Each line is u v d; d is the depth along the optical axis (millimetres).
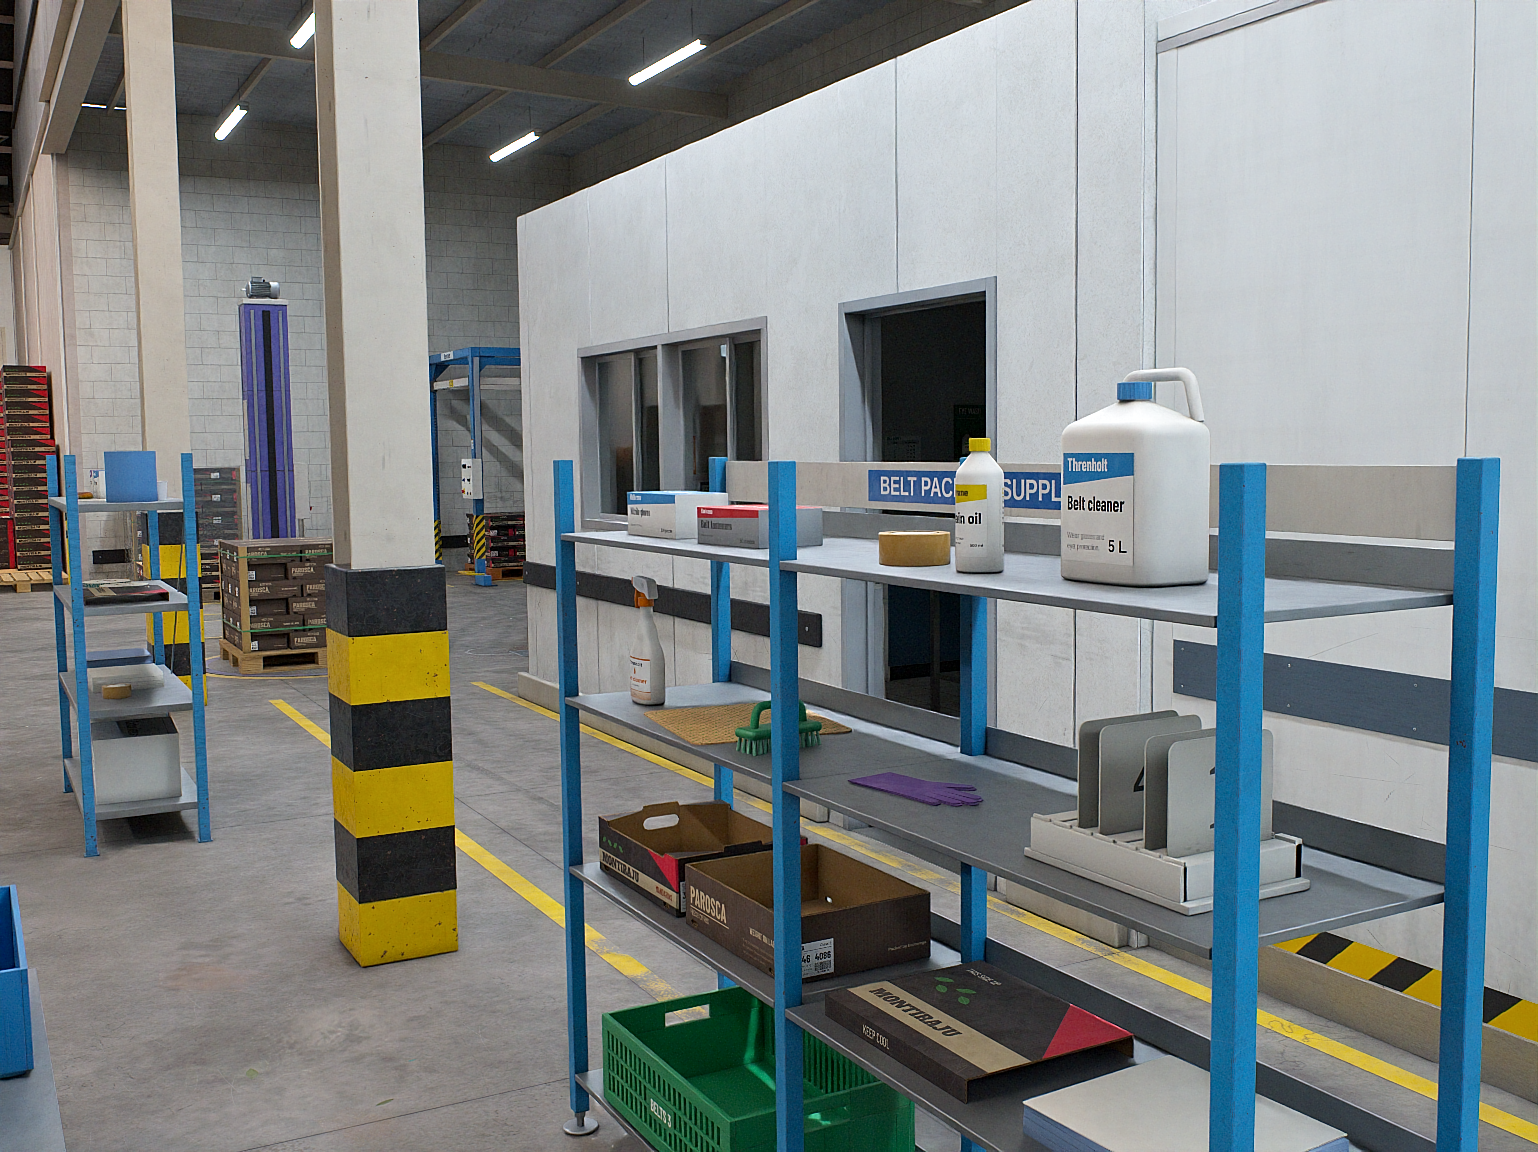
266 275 17842
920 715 2791
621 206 7657
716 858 2963
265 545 10504
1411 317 3626
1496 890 3505
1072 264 4633
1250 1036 1584
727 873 2921
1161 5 4339
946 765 2527
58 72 15229
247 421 12088
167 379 8929
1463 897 1752
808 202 6014
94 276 16940
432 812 4530
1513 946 3473
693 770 7128
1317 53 3828
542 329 8762
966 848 2006
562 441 8573
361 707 4403
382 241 4361
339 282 4539
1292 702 4015
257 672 10438
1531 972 3435
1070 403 4677
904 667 9849
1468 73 3452
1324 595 1748
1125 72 4379
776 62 14669
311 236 18061
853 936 2604
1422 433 3617
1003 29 4865
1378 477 1857
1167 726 1894
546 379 8748
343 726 4492
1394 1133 1893
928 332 10367
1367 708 3800
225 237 17588
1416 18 3565
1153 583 1859
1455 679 1746
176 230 8893
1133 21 4338
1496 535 1722
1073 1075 2176
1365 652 3801
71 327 16863
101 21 11633
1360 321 3759
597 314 8014
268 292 12110
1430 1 3529
